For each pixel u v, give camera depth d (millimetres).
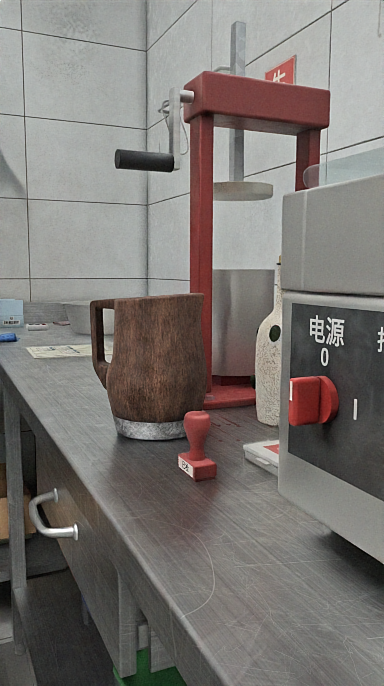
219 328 977
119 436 733
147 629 578
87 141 2255
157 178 2265
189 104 894
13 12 2093
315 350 425
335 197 396
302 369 442
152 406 698
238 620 350
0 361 1318
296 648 325
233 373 980
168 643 374
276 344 759
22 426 2284
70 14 2174
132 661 568
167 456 656
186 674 348
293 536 461
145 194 2376
